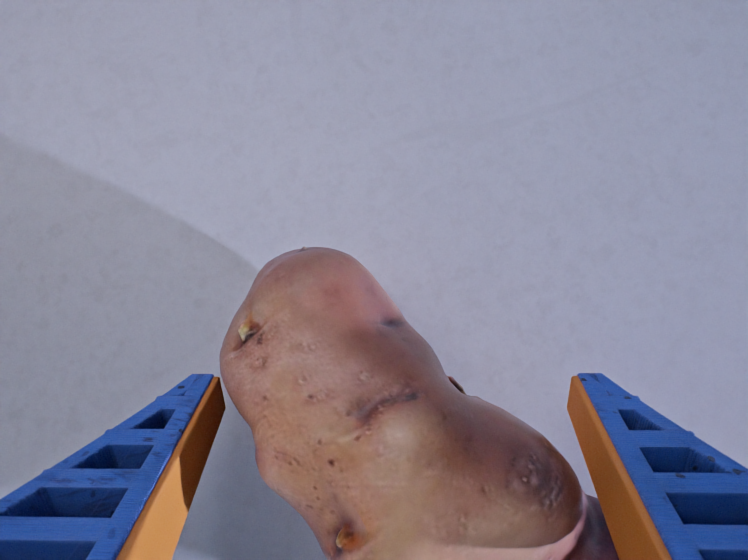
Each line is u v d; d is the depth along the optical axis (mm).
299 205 120
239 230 120
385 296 96
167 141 122
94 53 123
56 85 123
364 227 120
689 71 121
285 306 85
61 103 122
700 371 116
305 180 120
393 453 76
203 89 122
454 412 80
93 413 118
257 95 122
